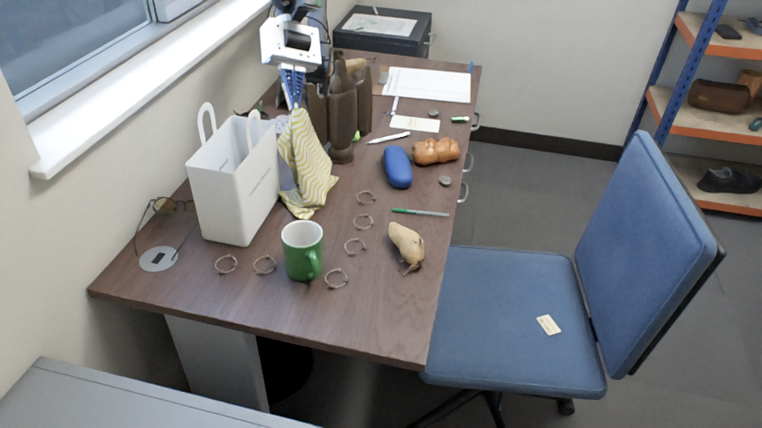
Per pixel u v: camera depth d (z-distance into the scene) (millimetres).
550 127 2727
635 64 2431
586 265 1370
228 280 1017
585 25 2380
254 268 1045
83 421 813
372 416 1588
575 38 2425
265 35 1111
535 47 2495
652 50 2376
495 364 1203
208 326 1038
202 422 817
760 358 1790
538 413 1608
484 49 2560
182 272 1030
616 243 1223
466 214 2372
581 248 1423
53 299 916
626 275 1149
